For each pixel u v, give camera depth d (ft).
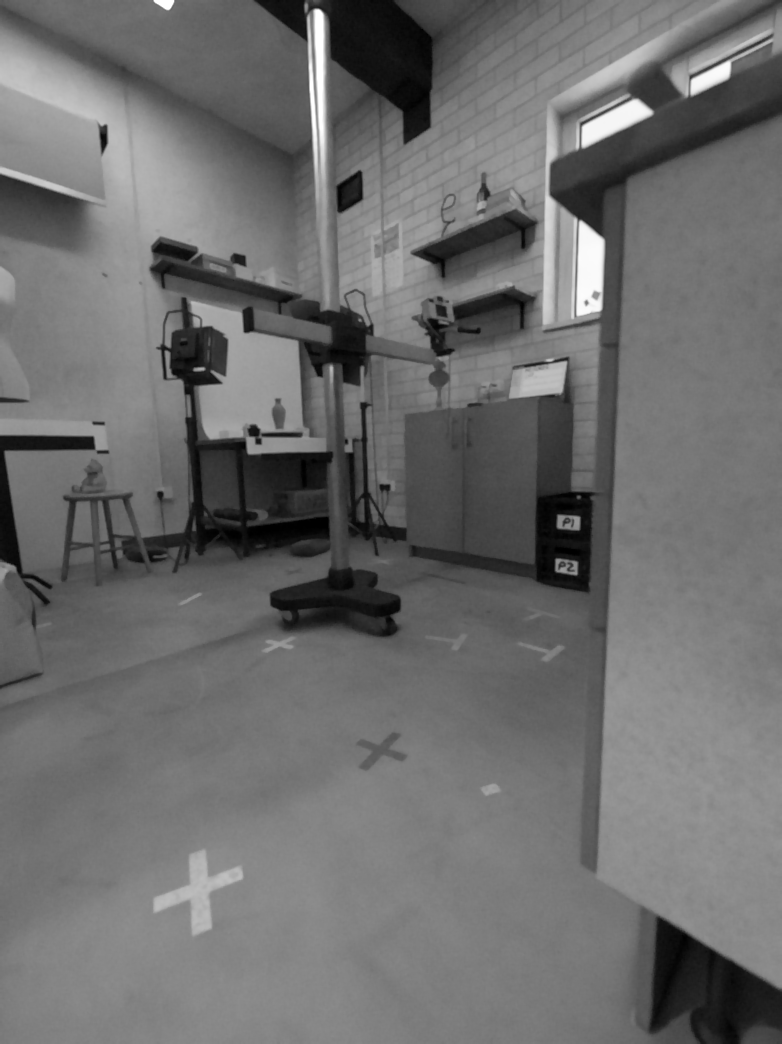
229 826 2.596
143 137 9.802
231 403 11.126
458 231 8.184
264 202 11.844
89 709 3.859
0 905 2.164
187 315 10.383
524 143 7.902
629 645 1.517
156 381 10.369
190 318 10.780
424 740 3.332
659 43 6.526
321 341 4.972
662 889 1.533
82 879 2.289
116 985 1.822
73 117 8.014
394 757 3.150
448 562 8.710
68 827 2.617
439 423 8.298
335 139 11.086
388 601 5.204
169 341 10.495
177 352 8.445
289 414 12.286
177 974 1.856
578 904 2.102
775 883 1.311
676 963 1.852
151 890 2.221
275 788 2.885
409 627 5.512
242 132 11.295
